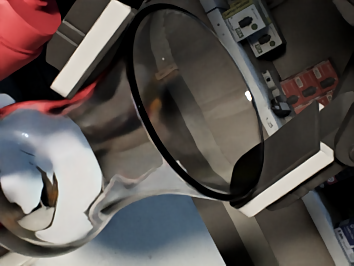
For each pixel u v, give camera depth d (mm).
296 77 1346
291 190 157
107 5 129
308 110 156
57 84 143
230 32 1188
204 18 1217
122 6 124
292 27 1506
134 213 326
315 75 1330
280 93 1229
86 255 266
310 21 1487
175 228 364
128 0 127
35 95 1813
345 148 137
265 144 167
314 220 1190
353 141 135
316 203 1182
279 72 1538
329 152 142
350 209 1398
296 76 1346
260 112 1191
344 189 1293
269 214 1241
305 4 1484
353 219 1205
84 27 134
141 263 307
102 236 286
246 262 1666
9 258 321
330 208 1280
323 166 143
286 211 1226
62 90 144
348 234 1189
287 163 148
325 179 152
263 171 158
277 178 149
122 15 125
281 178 149
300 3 1488
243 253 1664
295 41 1509
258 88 1185
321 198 1239
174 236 358
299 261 1235
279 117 1238
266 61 1433
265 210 1243
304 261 1231
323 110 152
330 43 1479
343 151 137
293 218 1224
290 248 1237
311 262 1226
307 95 1345
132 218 321
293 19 1501
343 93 148
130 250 303
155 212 350
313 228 1212
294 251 1235
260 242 1640
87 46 133
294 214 1221
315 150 140
